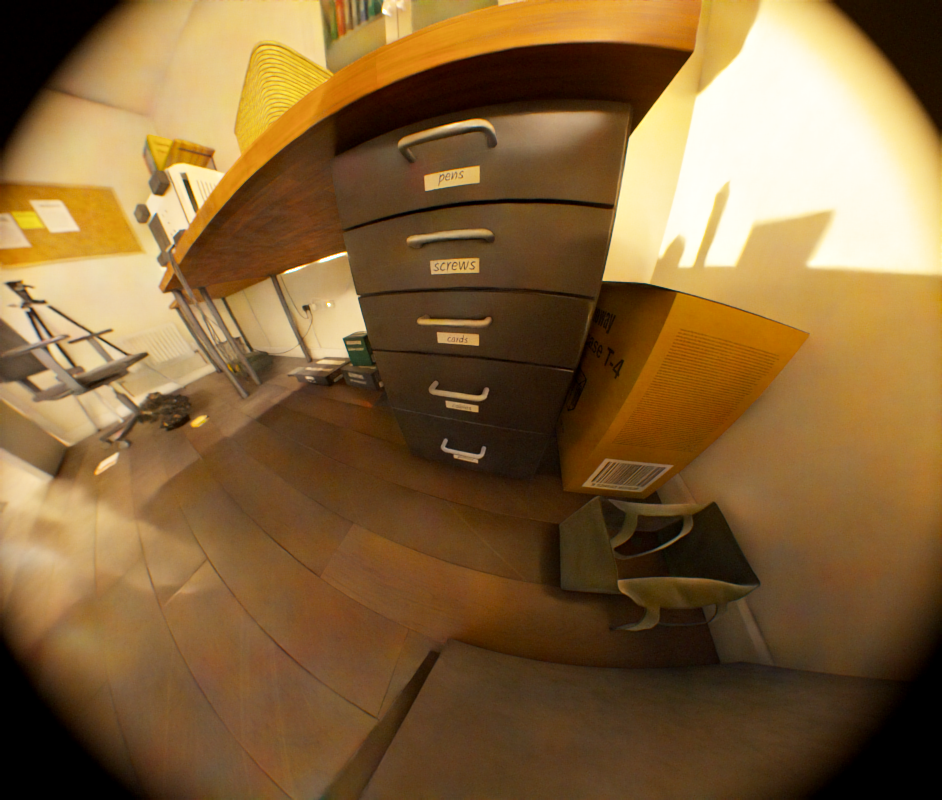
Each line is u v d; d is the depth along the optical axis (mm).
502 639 209
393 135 122
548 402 301
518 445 386
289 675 123
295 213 261
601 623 211
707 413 222
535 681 107
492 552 340
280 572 250
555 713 64
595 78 62
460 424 389
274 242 375
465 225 177
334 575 272
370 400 811
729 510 217
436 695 70
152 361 695
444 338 276
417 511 415
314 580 256
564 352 243
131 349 554
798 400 138
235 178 125
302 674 130
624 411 268
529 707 70
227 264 401
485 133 103
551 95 85
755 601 117
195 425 572
